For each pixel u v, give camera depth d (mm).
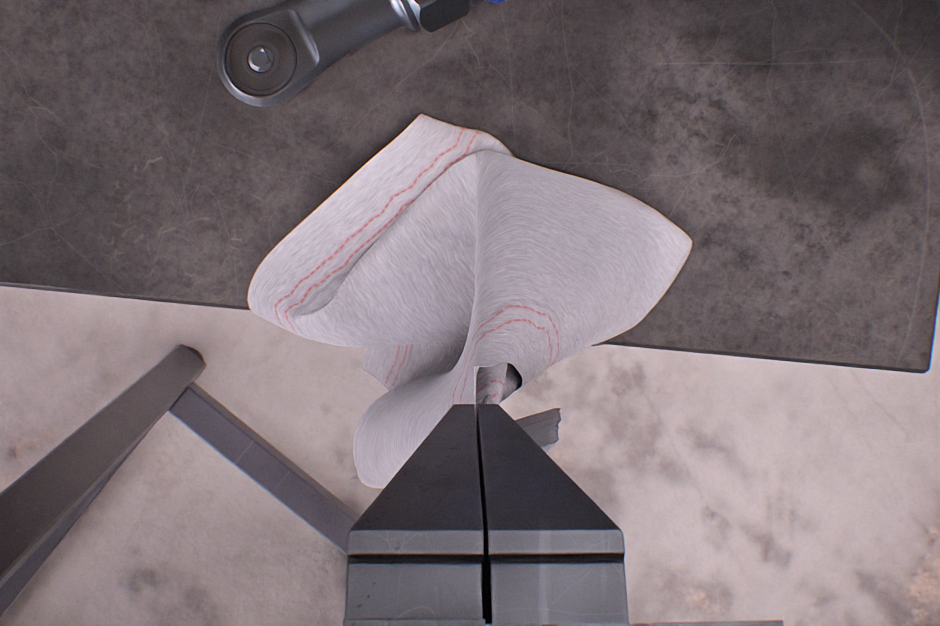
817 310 575
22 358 1386
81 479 874
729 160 568
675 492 1418
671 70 564
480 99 563
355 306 552
